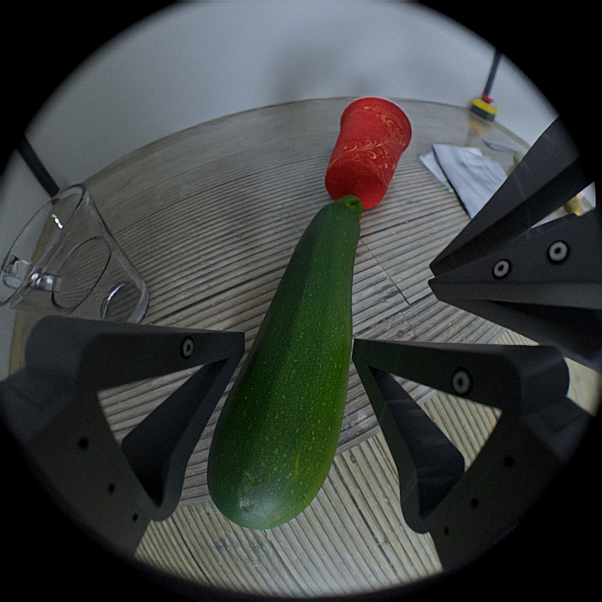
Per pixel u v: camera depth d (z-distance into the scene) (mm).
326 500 92
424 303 143
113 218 209
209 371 74
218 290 154
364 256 163
